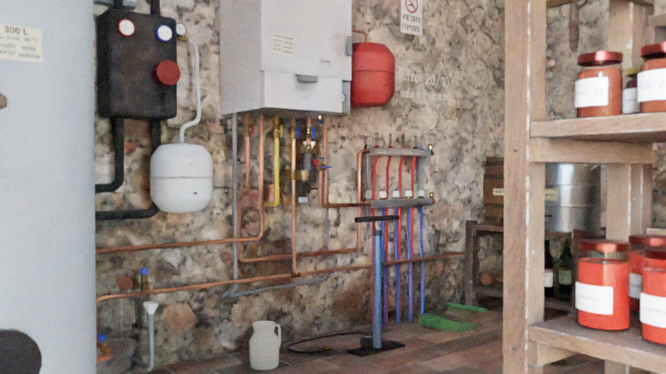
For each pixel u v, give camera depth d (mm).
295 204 2626
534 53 1015
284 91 2306
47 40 1572
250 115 2585
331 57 2473
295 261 2631
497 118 3677
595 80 956
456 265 3479
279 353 2595
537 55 1020
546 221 3057
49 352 1587
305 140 2832
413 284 3282
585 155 1075
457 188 3470
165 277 2432
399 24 3183
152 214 2293
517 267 1030
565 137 1008
